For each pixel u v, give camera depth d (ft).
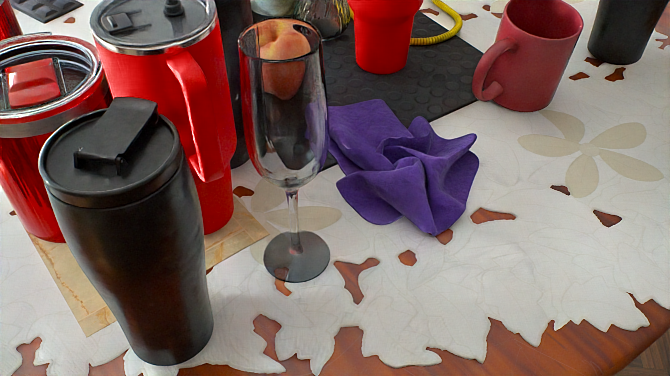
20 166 1.549
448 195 1.857
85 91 1.515
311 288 1.670
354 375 1.492
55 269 1.714
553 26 2.191
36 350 1.537
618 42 2.358
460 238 1.796
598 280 1.689
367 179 1.836
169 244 1.185
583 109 2.231
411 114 2.189
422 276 1.699
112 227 1.098
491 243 1.783
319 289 1.668
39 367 1.508
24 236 1.803
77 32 2.611
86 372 1.495
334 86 2.310
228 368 1.505
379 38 2.236
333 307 1.627
